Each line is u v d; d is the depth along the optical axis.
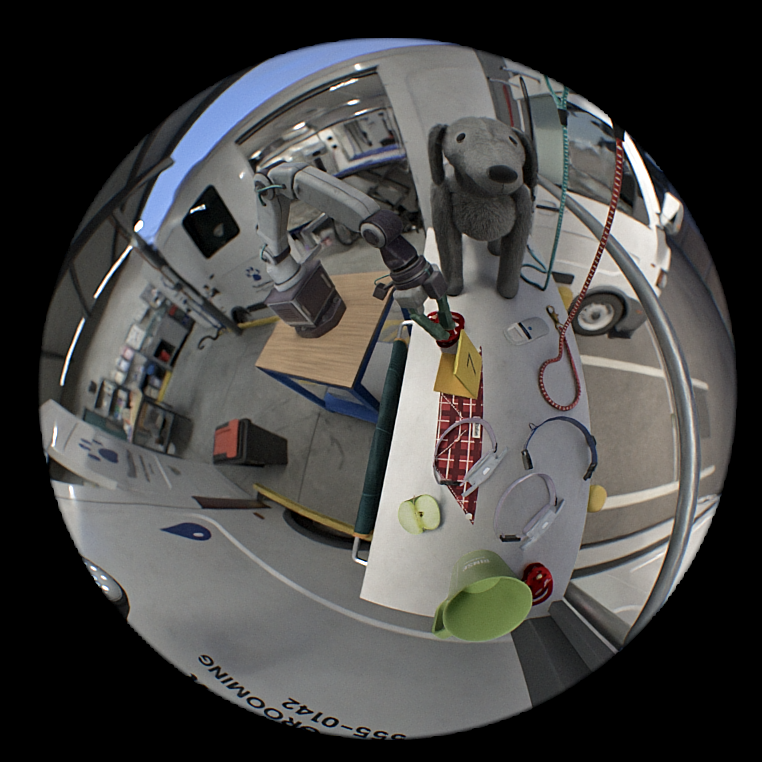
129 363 2.109
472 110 0.324
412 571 0.315
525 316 0.461
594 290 1.055
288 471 1.363
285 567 0.561
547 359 0.403
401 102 0.358
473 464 0.373
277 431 1.531
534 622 0.162
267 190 0.207
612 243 0.179
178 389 2.645
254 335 2.217
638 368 1.209
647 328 1.247
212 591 0.251
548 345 0.414
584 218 0.235
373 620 0.376
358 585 0.577
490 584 0.256
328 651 0.211
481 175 0.139
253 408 1.720
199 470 1.301
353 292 0.809
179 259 1.451
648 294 0.126
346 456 1.292
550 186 0.317
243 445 1.015
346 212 0.220
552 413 0.357
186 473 1.071
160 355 3.007
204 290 2.011
